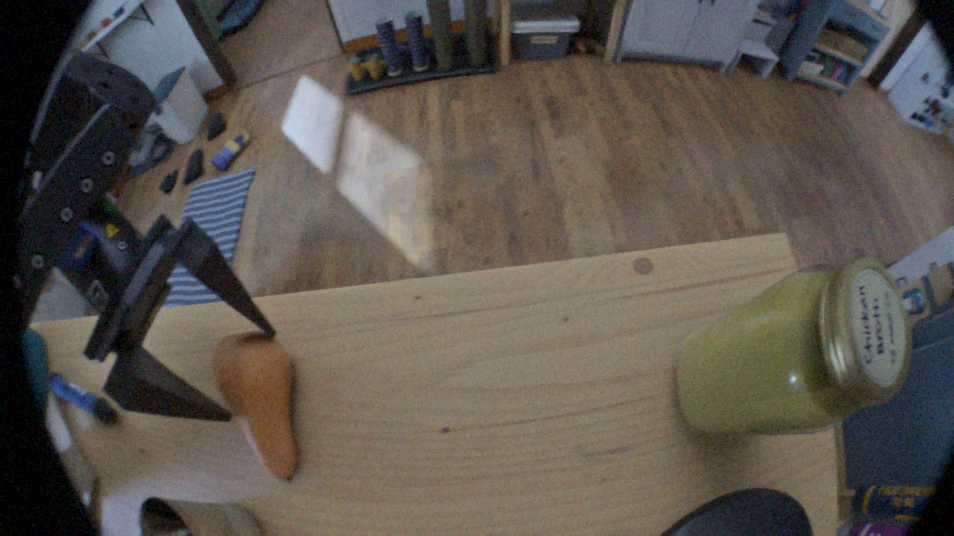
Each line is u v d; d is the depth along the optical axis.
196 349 0.263
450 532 0.215
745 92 1.689
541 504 0.224
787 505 0.190
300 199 1.374
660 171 1.416
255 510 0.208
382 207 1.345
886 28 1.087
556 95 1.587
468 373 0.264
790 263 0.297
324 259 1.265
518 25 1.458
